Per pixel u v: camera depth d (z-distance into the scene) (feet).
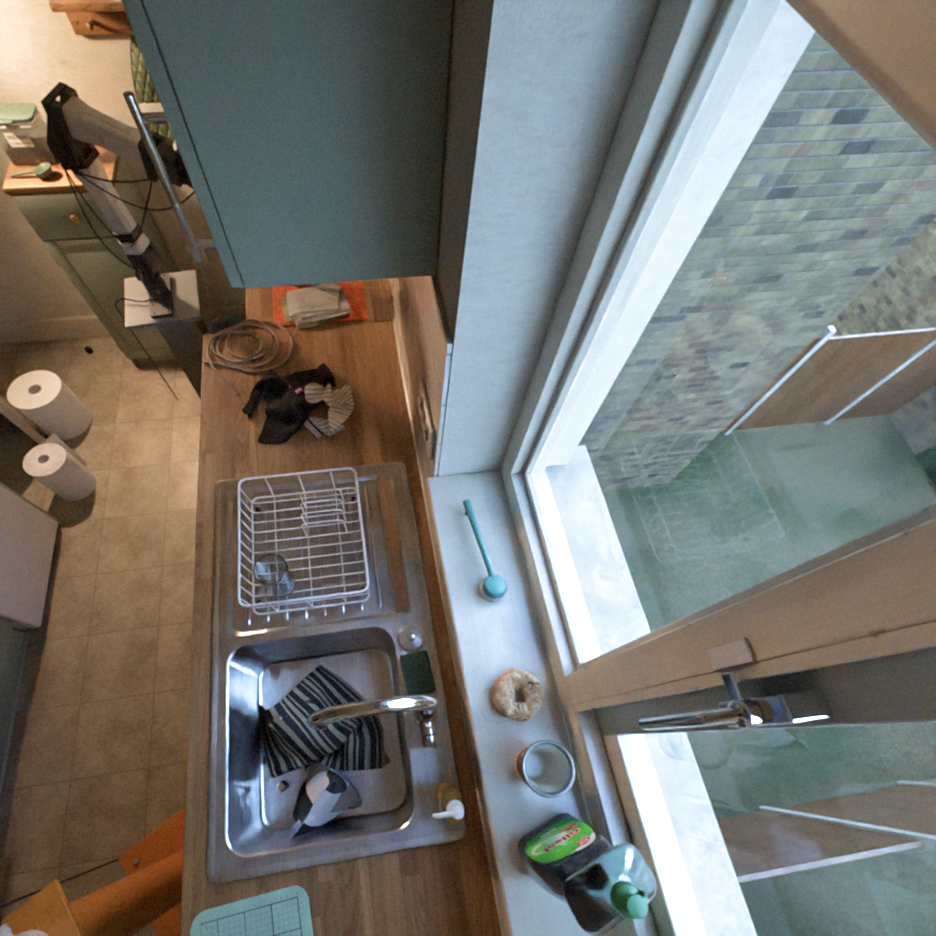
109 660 6.008
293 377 4.061
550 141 1.355
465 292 1.777
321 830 3.028
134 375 7.858
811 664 0.940
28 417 6.831
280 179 1.716
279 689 3.582
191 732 2.920
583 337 1.840
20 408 6.621
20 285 7.207
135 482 7.050
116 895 3.555
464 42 1.331
